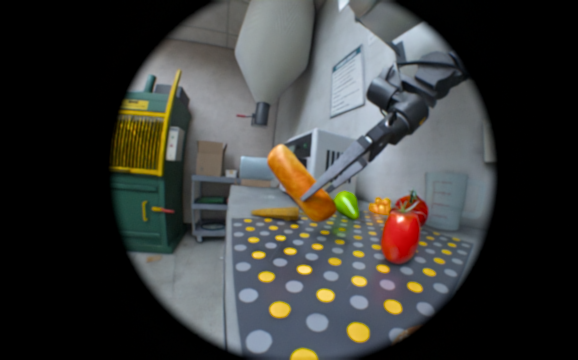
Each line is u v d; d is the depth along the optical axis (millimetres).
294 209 340
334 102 965
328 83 1051
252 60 991
